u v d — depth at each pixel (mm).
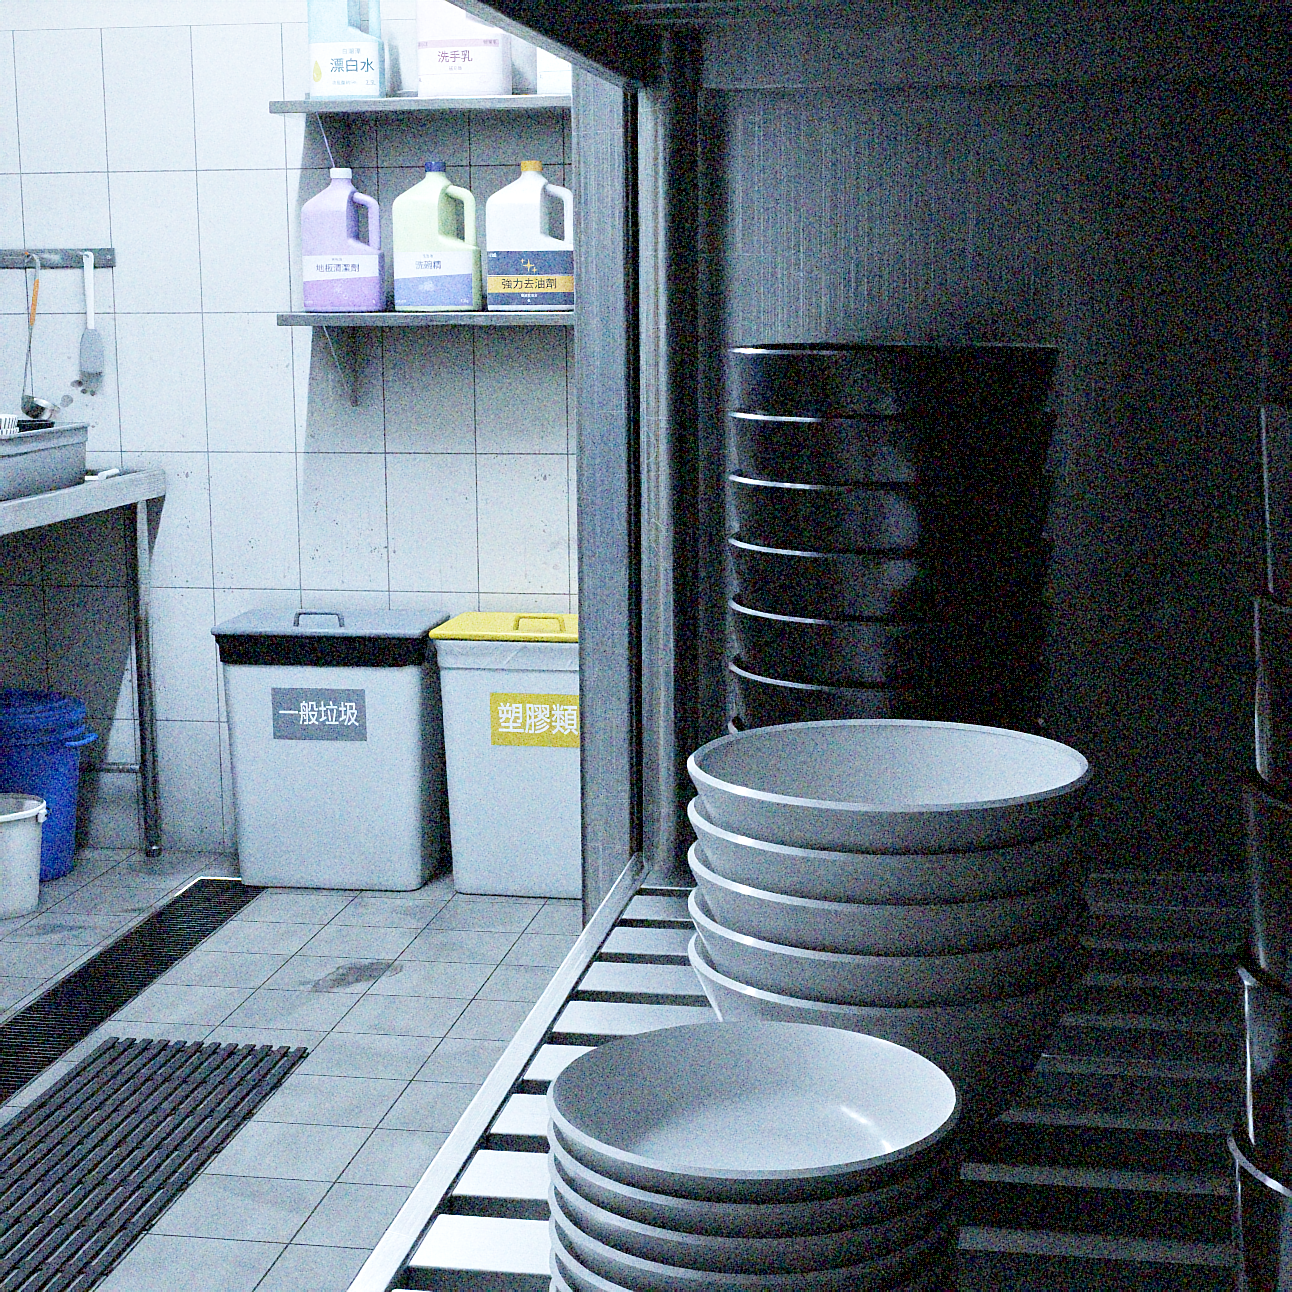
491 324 4284
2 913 4324
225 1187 3029
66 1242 2858
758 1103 501
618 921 861
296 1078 3445
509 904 4407
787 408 737
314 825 4499
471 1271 555
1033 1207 590
